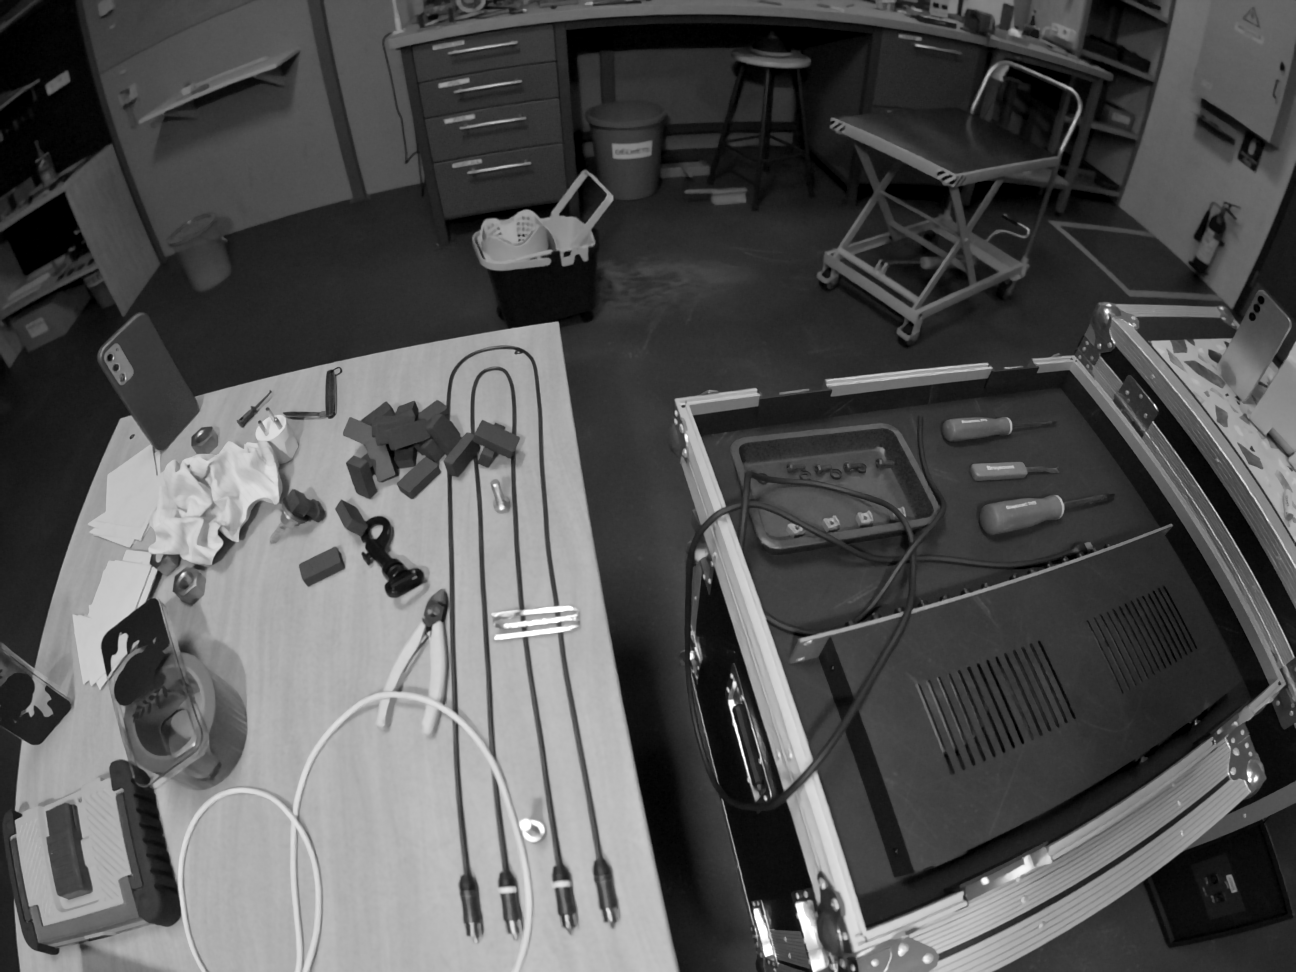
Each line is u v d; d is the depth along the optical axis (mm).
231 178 2443
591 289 1861
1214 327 768
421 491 558
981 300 2094
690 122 2844
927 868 371
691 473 610
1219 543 596
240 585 490
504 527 532
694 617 920
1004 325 1998
